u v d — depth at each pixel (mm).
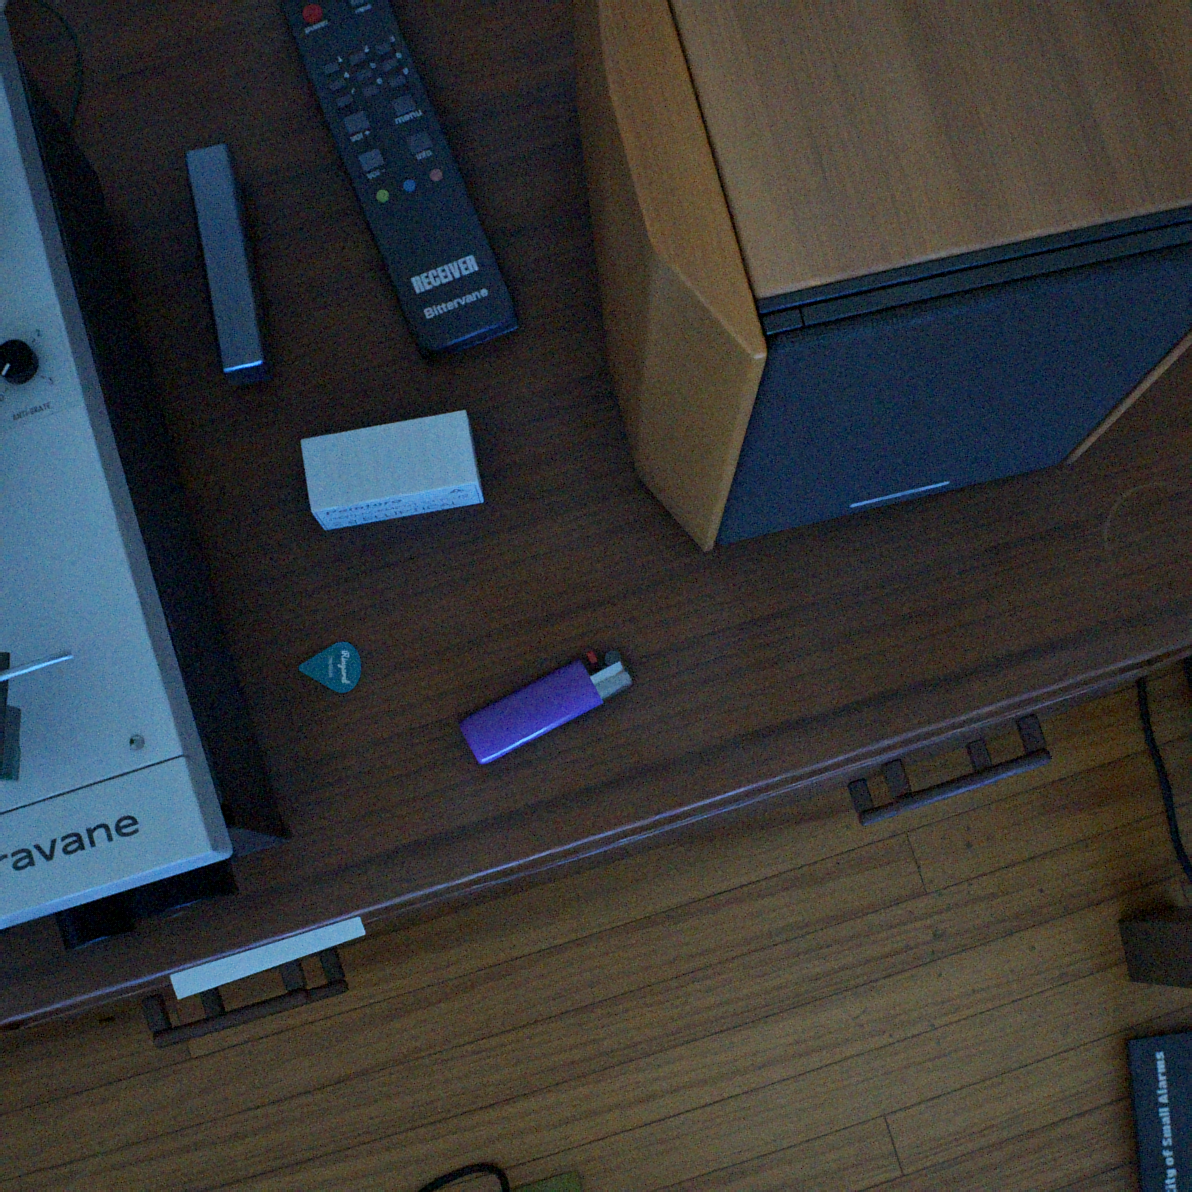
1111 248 582
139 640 680
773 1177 1469
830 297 581
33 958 872
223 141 921
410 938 1496
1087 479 894
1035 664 884
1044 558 890
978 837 1500
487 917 1497
